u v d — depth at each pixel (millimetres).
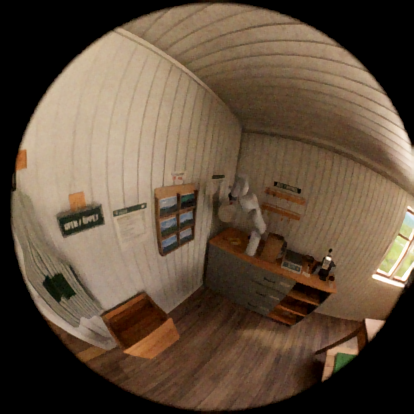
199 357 667
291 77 363
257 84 532
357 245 760
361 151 557
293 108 639
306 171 1033
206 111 780
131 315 650
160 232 762
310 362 382
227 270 1309
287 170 1141
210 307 1347
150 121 506
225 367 563
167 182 752
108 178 440
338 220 906
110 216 501
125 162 489
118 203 521
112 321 478
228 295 1407
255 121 1083
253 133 1235
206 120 819
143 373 319
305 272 929
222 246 1257
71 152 248
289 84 422
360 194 701
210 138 930
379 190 524
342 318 774
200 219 1174
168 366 491
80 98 168
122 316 568
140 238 686
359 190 699
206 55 348
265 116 919
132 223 617
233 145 1242
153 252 807
